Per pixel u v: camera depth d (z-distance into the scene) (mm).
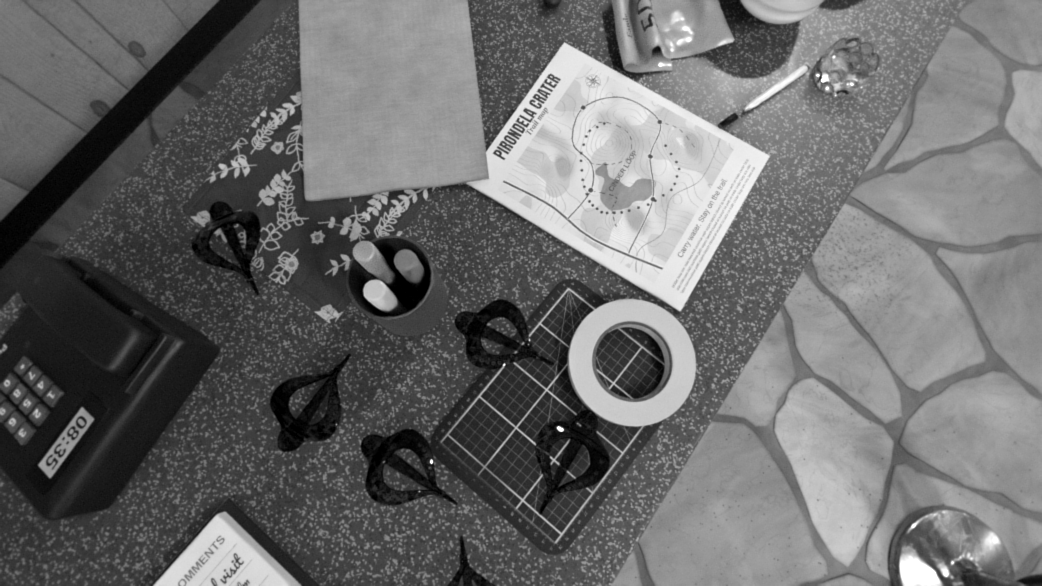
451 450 546
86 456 475
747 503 1405
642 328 566
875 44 661
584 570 523
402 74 640
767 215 609
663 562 1371
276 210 605
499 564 524
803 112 639
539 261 594
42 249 1552
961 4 676
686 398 561
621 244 594
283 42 656
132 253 594
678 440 552
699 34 653
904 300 1533
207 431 551
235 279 588
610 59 654
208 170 617
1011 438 1447
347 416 555
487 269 592
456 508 535
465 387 563
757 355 1495
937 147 1645
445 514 534
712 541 1384
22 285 526
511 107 638
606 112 631
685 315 582
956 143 1649
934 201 1604
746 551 1378
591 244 594
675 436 552
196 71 1689
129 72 1529
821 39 662
